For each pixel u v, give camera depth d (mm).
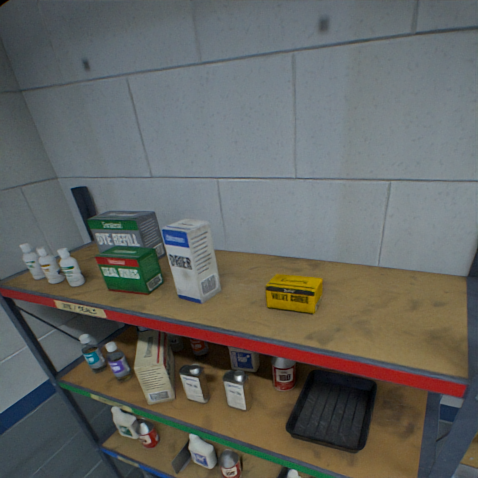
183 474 1191
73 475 1404
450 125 599
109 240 873
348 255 828
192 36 680
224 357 1117
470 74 549
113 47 755
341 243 817
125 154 912
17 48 850
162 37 703
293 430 847
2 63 872
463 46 533
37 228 1053
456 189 653
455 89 568
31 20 789
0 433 1091
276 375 941
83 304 745
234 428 872
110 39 747
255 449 819
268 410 915
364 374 532
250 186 823
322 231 819
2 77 881
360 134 664
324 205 778
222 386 1004
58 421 1281
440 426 1040
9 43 849
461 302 636
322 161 722
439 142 620
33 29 802
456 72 555
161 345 944
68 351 1253
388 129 640
